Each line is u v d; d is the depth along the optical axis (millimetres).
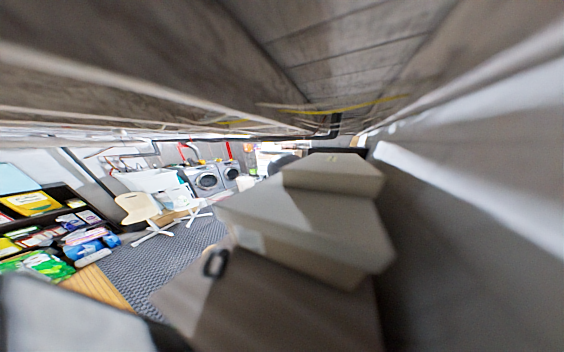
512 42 126
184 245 1521
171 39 186
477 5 181
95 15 132
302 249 236
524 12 123
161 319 886
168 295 247
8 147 1067
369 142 990
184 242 1566
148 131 1074
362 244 167
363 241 172
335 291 252
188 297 244
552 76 127
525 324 107
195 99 234
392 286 289
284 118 555
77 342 105
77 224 1502
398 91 438
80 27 126
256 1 236
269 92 419
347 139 999
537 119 130
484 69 148
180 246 1507
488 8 163
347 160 496
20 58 118
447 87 201
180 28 192
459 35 202
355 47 352
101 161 1626
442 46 241
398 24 284
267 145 2806
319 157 595
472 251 156
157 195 1921
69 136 1401
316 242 197
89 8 128
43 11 111
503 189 142
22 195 1176
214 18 229
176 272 1206
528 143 132
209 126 690
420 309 206
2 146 1040
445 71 215
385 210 420
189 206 1838
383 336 277
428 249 219
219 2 230
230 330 201
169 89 197
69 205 1363
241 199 300
